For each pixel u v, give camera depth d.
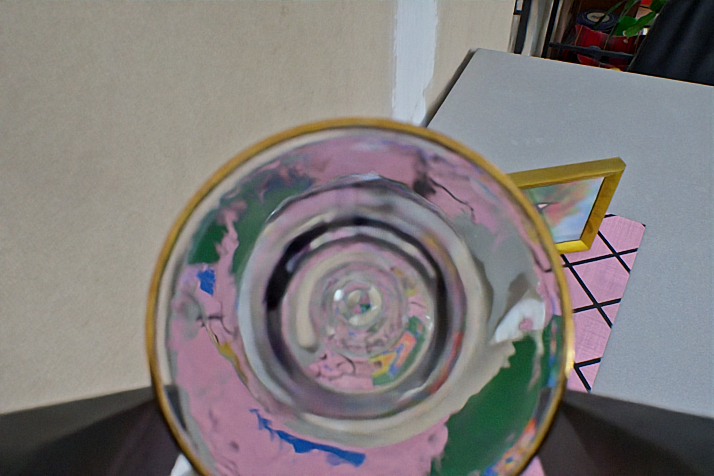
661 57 1.144
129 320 0.350
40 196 0.262
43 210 0.266
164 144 0.331
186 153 0.352
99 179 0.292
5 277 0.258
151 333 0.085
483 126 0.816
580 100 0.849
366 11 0.539
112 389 0.355
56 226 0.276
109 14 0.267
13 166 0.245
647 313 0.564
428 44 0.757
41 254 0.273
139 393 0.088
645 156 0.743
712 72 1.118
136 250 0.336
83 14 0.254
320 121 0.087
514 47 1.355
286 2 0.405
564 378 0.082
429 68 0.796
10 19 0.225
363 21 0.539
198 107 0.349
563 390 0.082
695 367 0.518
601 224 0.653
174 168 0.346
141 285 0.350
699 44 1.099
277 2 0.395
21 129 0.243
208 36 0.338
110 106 0.285
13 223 0.253
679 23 1.089
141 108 0.305
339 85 0.532
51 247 0.277
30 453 0.053
